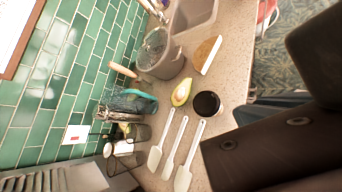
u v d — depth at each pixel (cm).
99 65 55.3
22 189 31.1
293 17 94.8
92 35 51.8
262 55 102.3
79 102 50.3
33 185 32.9
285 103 5.6
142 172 44.1
